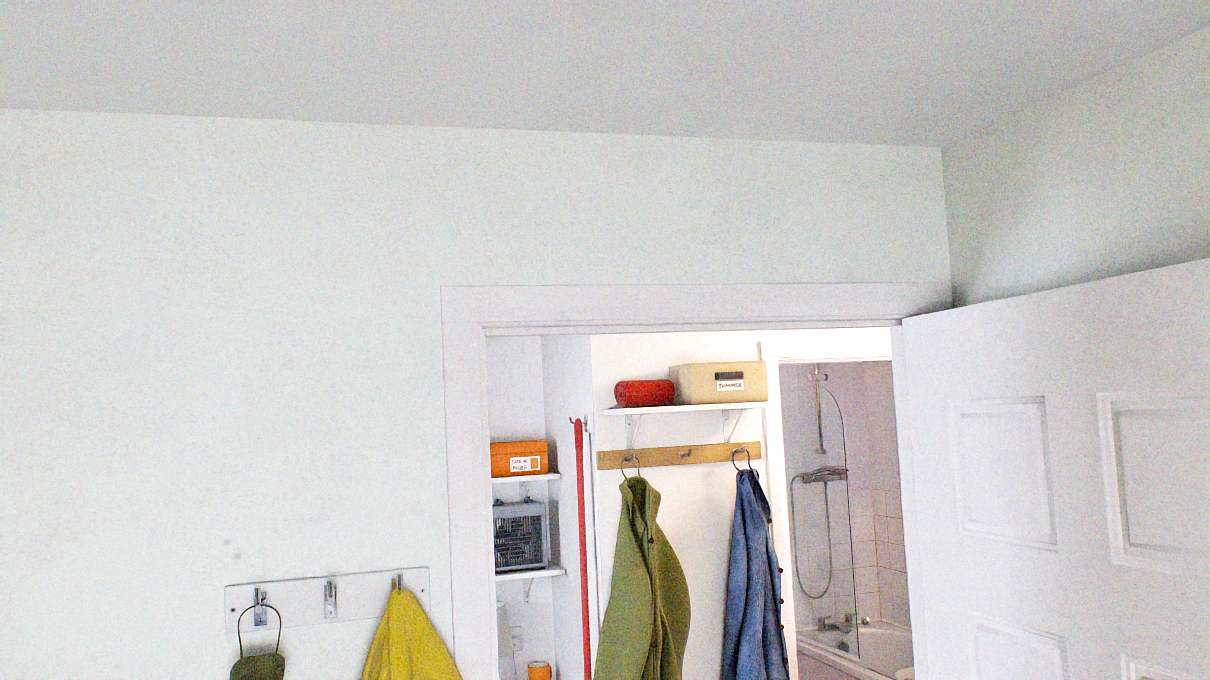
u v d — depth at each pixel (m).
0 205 1.361
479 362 1.535
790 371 5.657
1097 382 1.316
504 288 1.553
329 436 1.465
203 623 1.390
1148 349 1.230
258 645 1.409
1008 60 1.386
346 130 1.515
